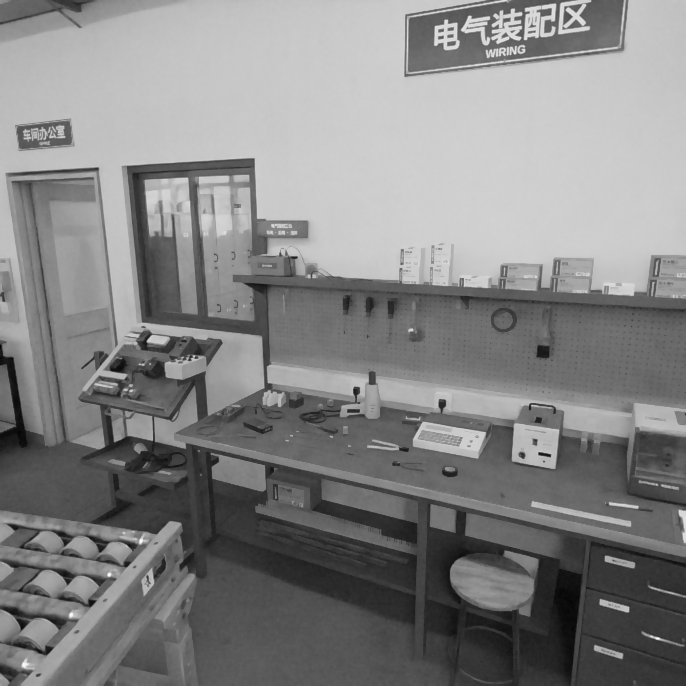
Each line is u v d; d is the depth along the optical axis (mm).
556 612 2502
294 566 2841
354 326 2843
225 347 3289
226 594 2636
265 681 2146
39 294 4088
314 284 2606
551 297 2144
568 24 2150
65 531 1806
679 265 1984
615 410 2385
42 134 3583
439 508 2876
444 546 2694
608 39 2103
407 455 2303
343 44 2573
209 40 2887
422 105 2472
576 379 2409
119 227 3464
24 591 1570
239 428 2605
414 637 2362
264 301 3048
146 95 3147
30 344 4135
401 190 2599
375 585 2692
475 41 2312
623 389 2332
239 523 2907
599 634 1907
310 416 2735
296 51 2684
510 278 2256
